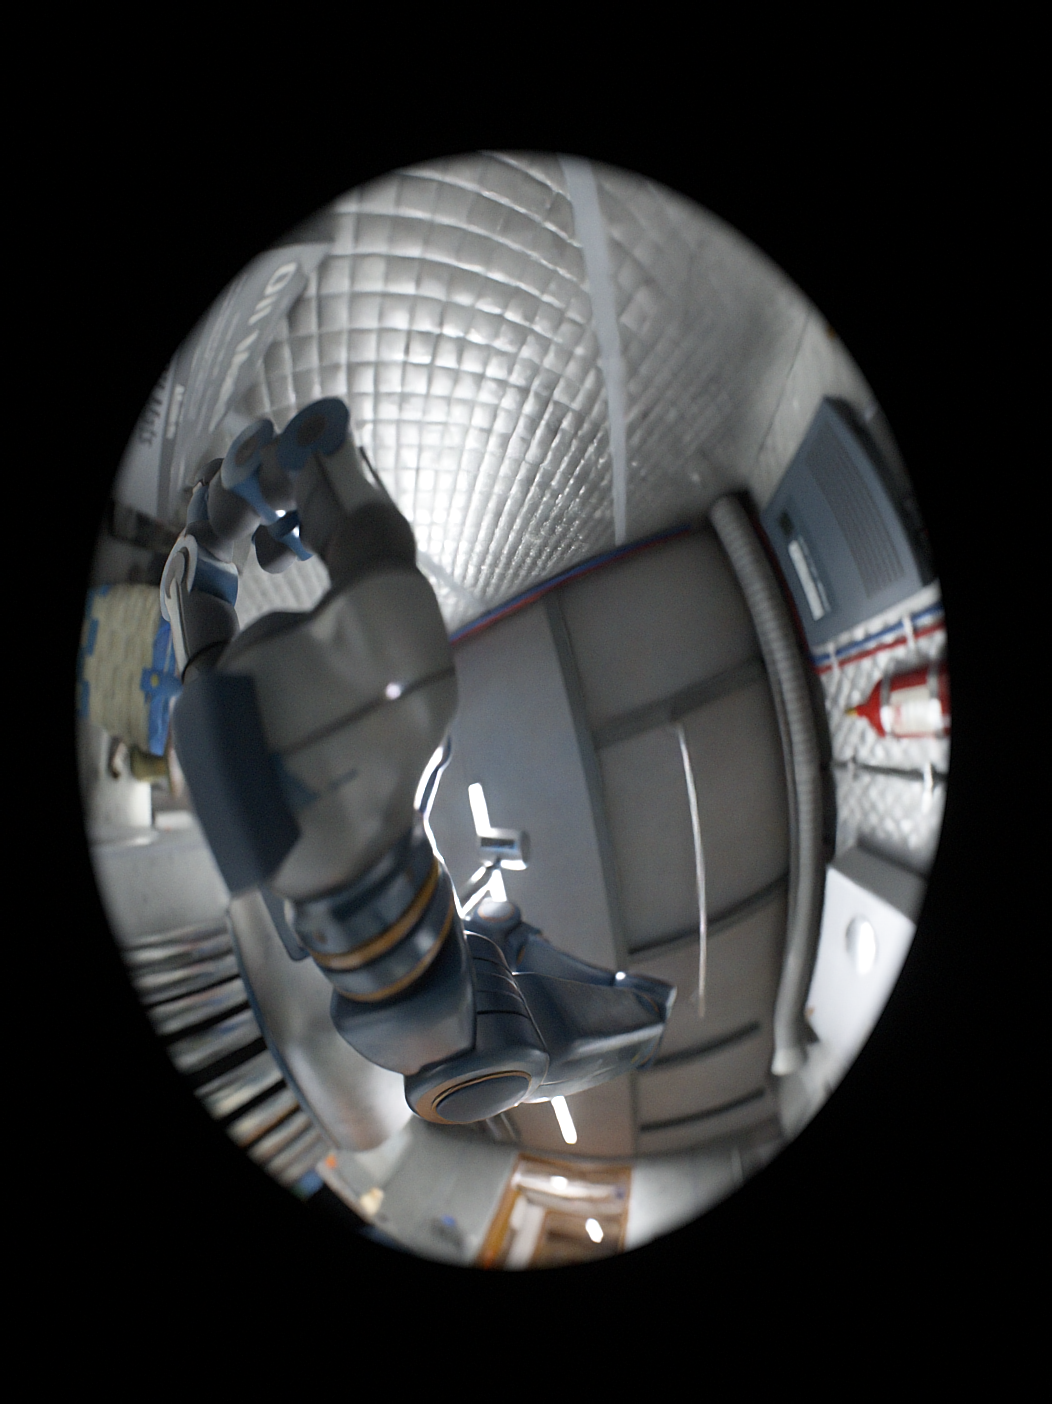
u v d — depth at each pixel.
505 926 0.413
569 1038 0.080
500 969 0.099
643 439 0.436
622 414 0.376
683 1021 0.638
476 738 1.152
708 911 0.699
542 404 0.355
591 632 0.987
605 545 0.833
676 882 0.778
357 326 0.132
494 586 0.907
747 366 0.169
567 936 0.926
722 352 0.173
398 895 0.052
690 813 0.787
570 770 0.985
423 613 0.054
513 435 0.412
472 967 0.061
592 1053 0.080
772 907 0.556
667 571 0.871
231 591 0.050
